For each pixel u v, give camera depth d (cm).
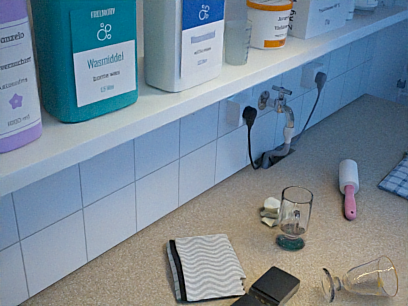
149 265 118.6
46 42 75.1
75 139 76.2
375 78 220.6
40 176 71.5
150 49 90.9
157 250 123.2
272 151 157.3
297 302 110.7
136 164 119.3
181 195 137.8
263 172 156.6
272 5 111.4
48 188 101.6
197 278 112.4
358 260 123.5
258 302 106.3
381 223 136.9
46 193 101.6
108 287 111.9
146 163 122.0
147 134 118.7
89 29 75.2
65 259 112.2
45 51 76.1
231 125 144.7
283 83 159.1
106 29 77.3
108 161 111.9
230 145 148.0
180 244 121.2
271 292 109.0
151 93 92.4
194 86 96.2
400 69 241.6
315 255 124.4
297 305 110.0
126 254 121.5
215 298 110.6
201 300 109.9
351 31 133.6
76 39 74.2
